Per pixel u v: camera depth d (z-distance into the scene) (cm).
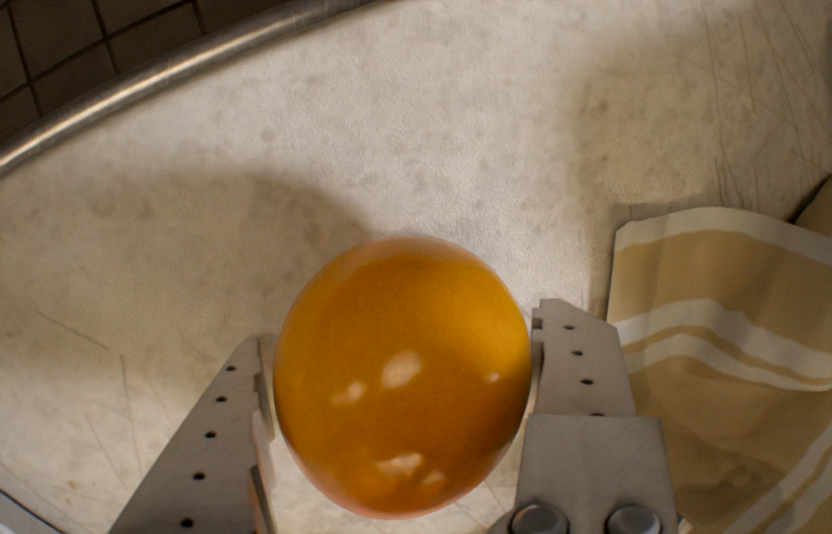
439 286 9.1
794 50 14.8
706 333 15.4
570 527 5.6
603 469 6.4
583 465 6.5
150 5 88.2
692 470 14.0
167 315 11.6
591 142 13.4
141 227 10.9
